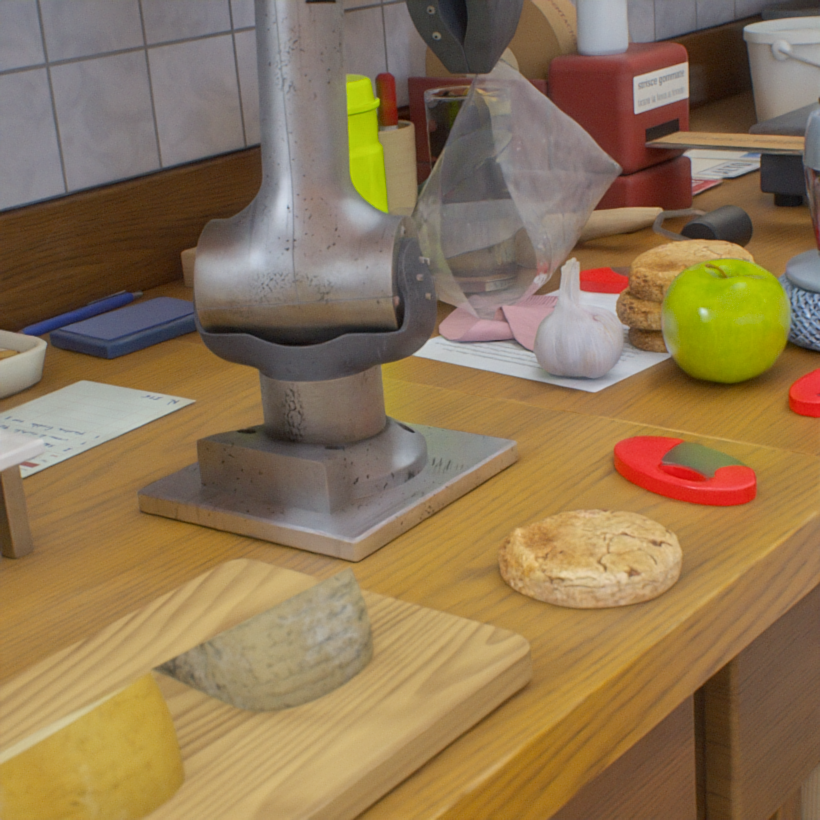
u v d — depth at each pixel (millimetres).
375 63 1491
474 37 1093
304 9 771
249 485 810
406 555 761
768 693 783
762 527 760
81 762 513
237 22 1344
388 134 1376
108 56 1241
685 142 1327
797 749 823
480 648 628
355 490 799
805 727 827
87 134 1237
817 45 1660
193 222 1325
